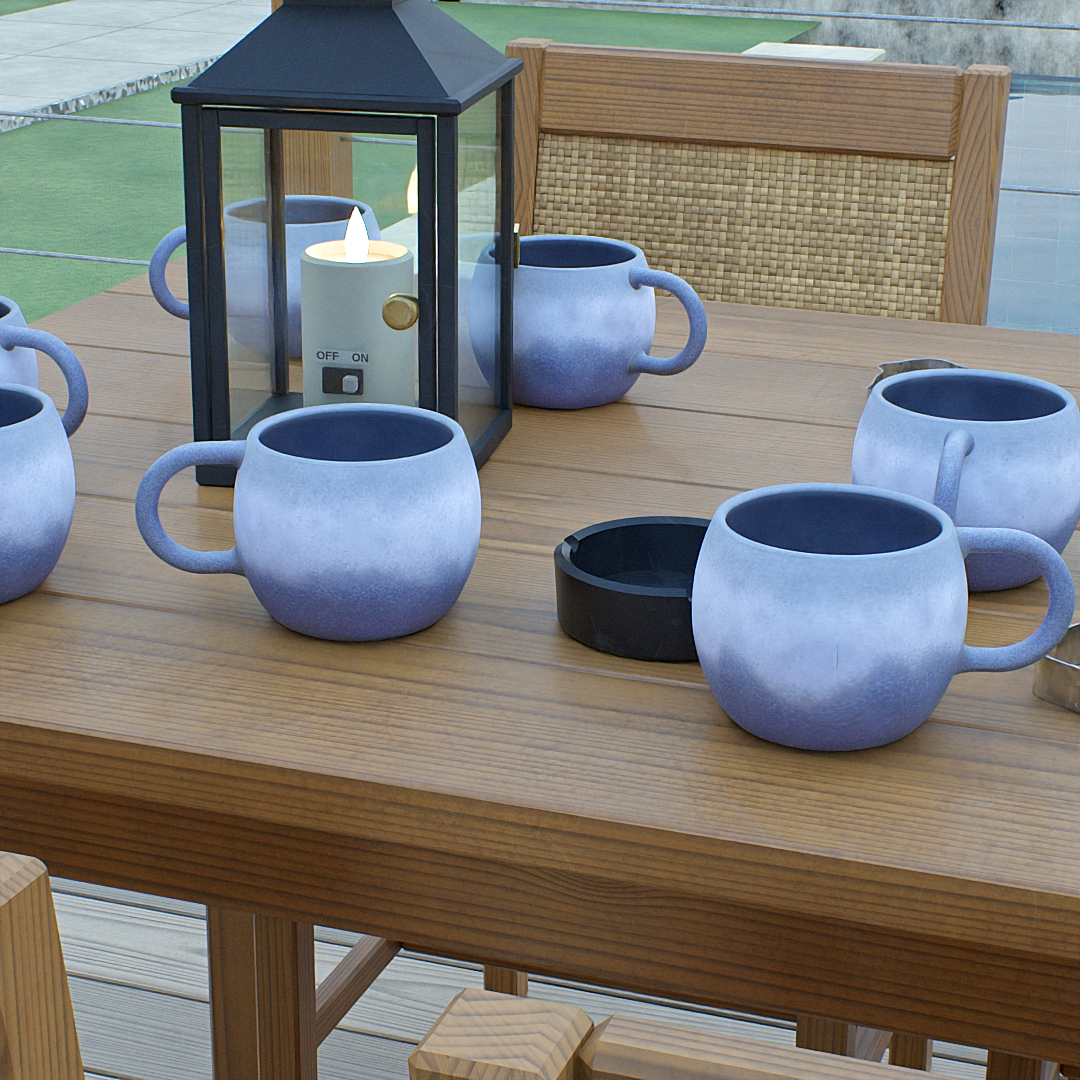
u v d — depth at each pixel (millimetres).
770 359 1542
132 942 2370
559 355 1400
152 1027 2221
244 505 1068
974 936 883
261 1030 1812
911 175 1930
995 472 1109
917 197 1931
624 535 1136
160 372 1499
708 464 1333
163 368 1508
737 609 953
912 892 886
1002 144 1920
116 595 1134
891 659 944
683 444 1368
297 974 1788
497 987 2253
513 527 1230
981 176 1907
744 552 951
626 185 2007
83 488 1283
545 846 932
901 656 945
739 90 1957
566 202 2026
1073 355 1558
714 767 960
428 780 946
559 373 1406
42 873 615
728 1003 1915
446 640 1085
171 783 982
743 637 953
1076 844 899
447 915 1013
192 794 980
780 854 899
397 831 952
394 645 1078
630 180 2005
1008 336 1602
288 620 1078
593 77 1995
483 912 1006
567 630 1087
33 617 1106
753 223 1977
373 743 979
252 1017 1906
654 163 1997
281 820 969
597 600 1062
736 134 1963
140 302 1666
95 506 1255
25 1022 616
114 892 2467
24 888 607
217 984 1907
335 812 960
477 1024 542
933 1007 950
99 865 1066
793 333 1604
